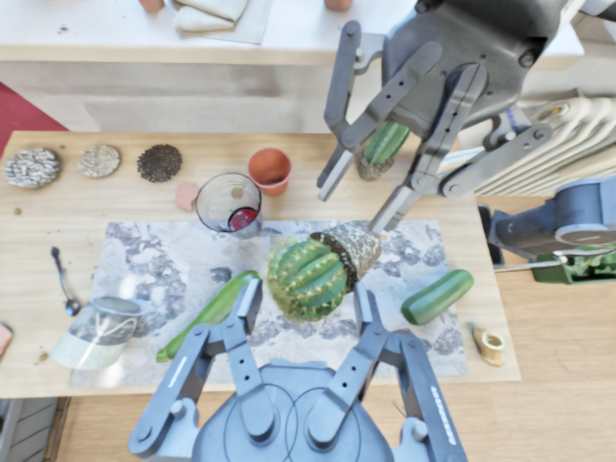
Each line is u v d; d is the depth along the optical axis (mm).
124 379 350
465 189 131
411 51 126
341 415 89
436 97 127
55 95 690
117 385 348
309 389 106
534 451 966
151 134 482
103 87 666
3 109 645
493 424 990
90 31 330
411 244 428
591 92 714
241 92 691
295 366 116
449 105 121
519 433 983
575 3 98
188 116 783
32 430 771
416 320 340
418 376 108
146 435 91
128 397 975
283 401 102
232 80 651
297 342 373
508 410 1007
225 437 91
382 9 365
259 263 409
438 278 411
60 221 421
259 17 348
